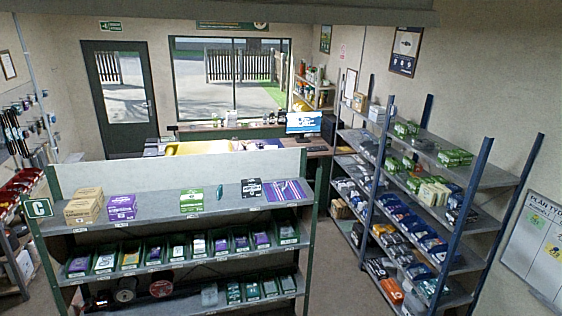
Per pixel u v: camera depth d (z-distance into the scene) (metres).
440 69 2.657
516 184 2.018
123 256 1.855
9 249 2.731
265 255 2.365
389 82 3.371
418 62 2.912
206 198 1.858
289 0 0.938
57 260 1.761
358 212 3.434
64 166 1.731
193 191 1.786
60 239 1.811
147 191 1.913
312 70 4.719
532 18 1.925
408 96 3.081
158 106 5.299
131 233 1.997
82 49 4.741
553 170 1.865
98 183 1.817
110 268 1.741
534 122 1.949
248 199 1.865
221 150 3.103
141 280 2.170
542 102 1.898
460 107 2.481
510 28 2.057
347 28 4.218
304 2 0.951
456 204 2.235
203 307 2.066
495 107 2.192
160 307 2.056
